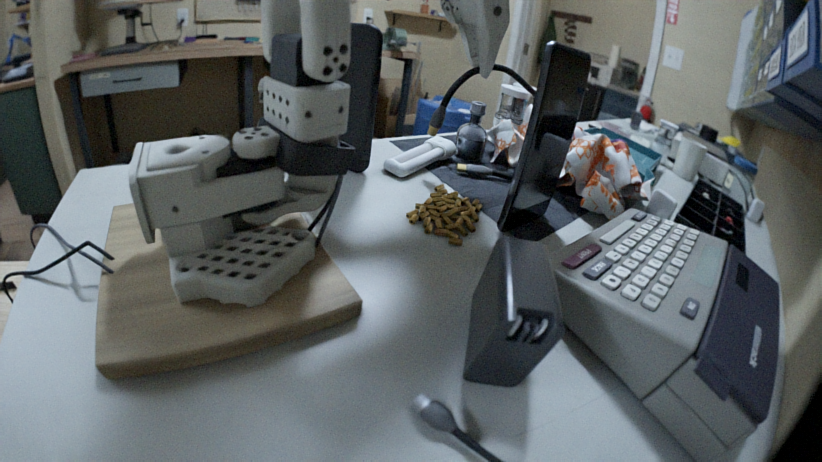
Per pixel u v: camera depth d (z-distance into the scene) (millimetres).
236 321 136
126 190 246
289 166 166
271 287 153
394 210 273
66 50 1119
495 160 397
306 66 151
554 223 266
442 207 273
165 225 139
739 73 517
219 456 79
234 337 127
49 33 910
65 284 134
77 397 75
